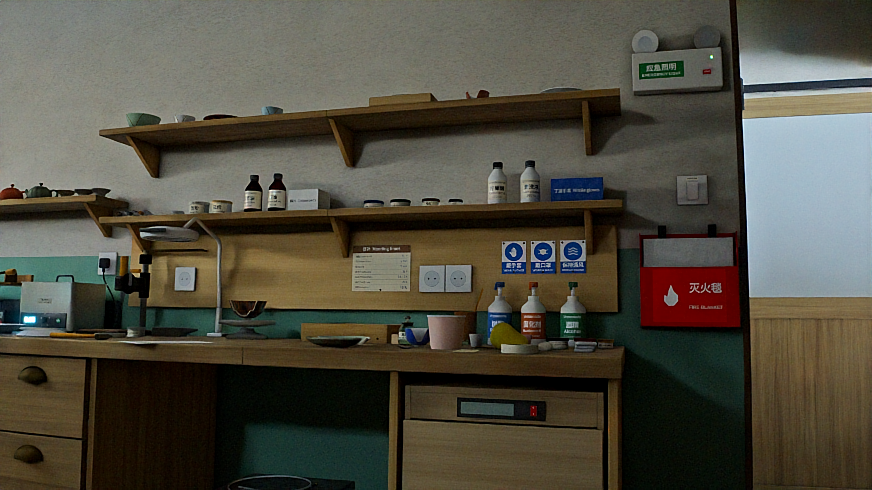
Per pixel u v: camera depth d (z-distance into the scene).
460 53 2.224
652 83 2.000
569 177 2.083
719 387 1.902
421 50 2.263
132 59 2.594
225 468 2.295
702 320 1.887
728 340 1.909
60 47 2.705
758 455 3.104
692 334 1.937
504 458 1.468
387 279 2.185
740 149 1.952
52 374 1.796
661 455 1.924
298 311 2.283
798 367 3.098
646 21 2.069
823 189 3.153
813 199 3.161
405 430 1.534
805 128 3.204
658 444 1.930
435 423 1.517
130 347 1.720
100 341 1.750
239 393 2.310
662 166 2.010
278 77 2.403
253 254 2.330
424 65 2.254
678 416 1.923
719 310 1.877
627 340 1.985
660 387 1.945
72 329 2.271
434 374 1.831
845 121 3.157
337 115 2.098
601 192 1.930
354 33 2.339
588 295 2.010
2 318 2.330
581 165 2.077
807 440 3.054
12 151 2.717
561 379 1.758
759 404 3.127
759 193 3.231
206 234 2.392
